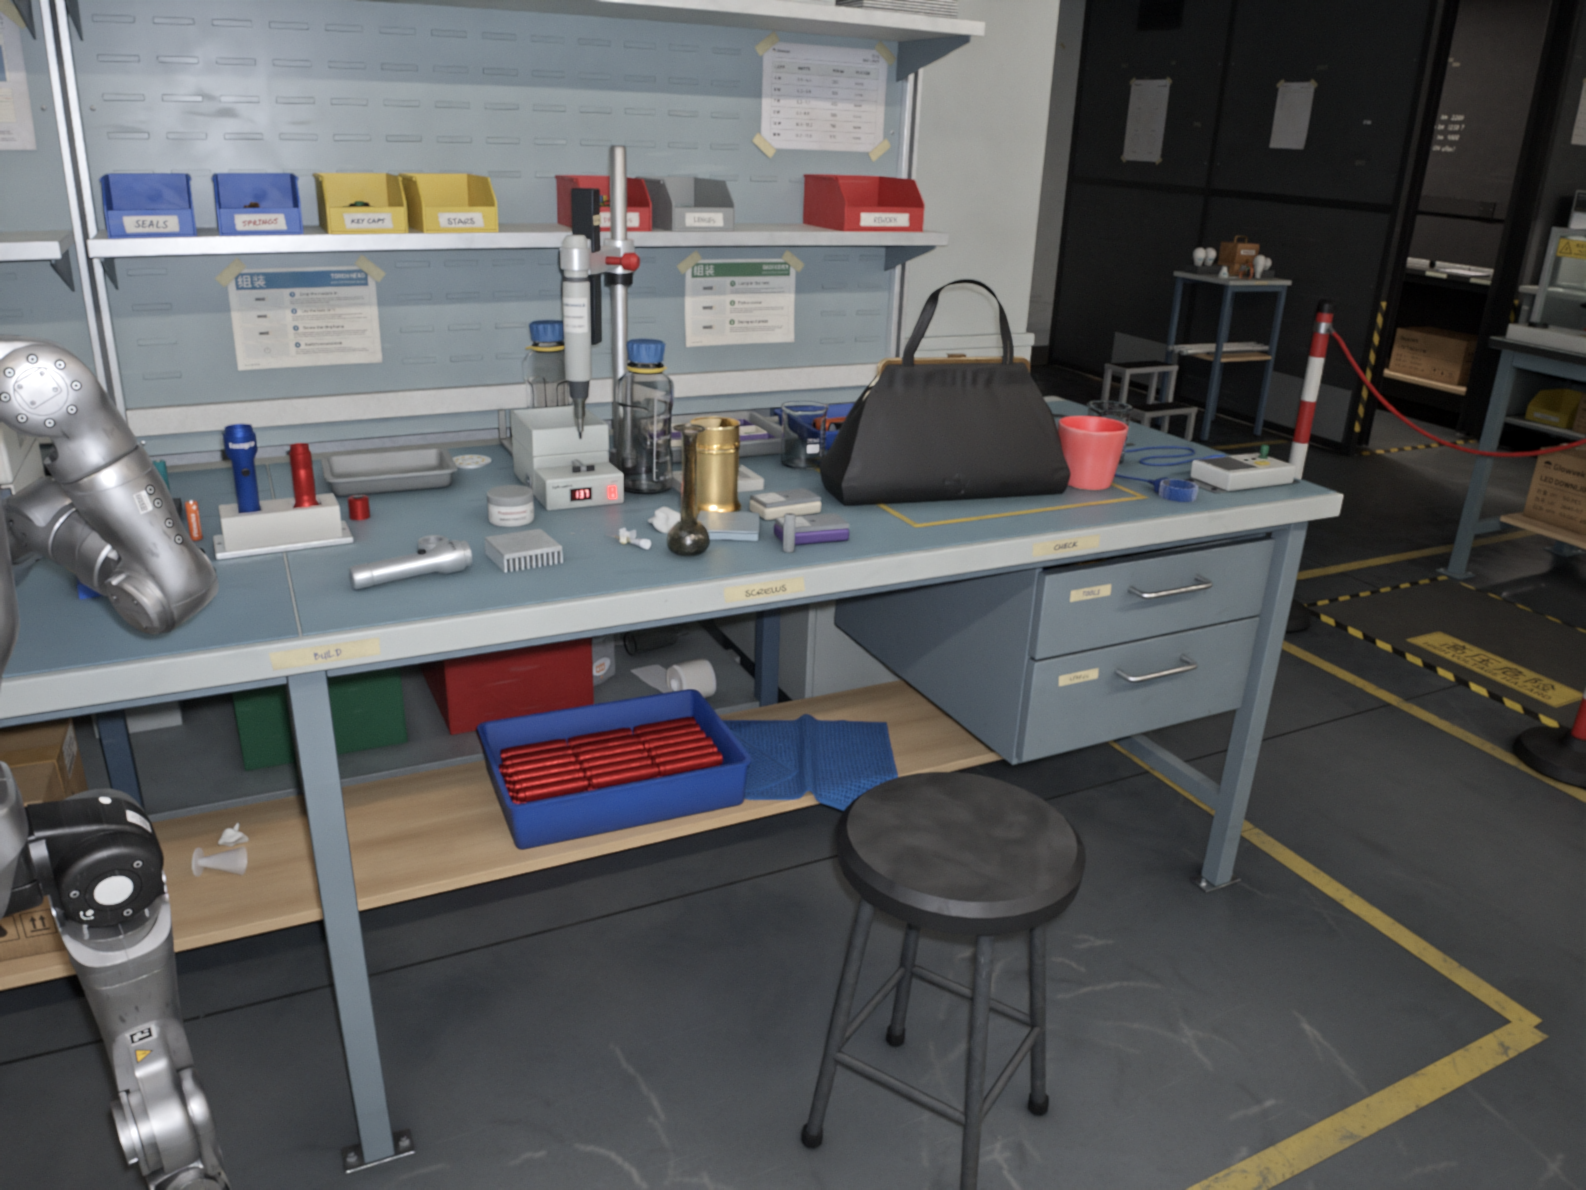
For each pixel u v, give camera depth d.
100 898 0.946
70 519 0.925
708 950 1.893
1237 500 1.739
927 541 1.499
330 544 1.394
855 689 2.375
